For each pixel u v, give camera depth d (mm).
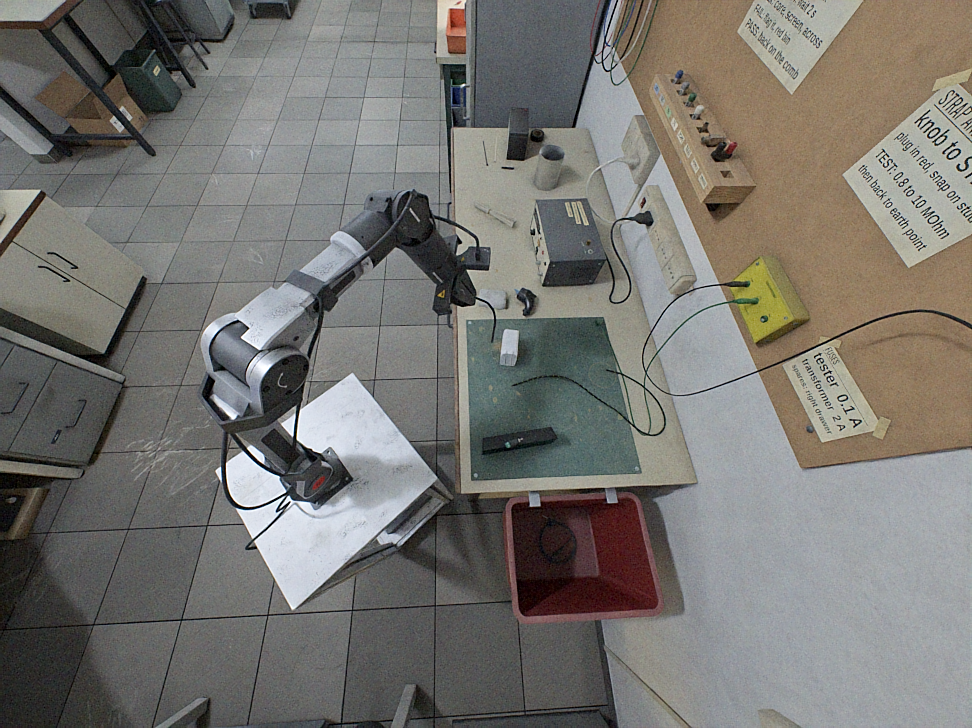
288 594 591
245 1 3337
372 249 357
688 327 745
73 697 1203
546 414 778
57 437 1395
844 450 429
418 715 1207
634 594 758
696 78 675
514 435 696
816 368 460
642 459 741
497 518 1493
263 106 2804
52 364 1385
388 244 415
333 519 645
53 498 1482
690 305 737
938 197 338
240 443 372
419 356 1832
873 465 413
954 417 332
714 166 564
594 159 1194
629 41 874
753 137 549
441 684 1245
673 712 826
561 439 753
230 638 1287
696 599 743
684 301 757
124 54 2557
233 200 2316
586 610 682
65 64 2498
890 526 398
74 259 1599
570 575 945
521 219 1054
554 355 845
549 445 747
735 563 631
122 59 2538
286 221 2242
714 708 696
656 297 865
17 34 2227
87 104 2492
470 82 1251
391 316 1939
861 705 432
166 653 1263
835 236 433
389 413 1689
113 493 1497
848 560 443
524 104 1324
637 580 755
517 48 1162
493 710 1218
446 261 505
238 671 1246
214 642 1281
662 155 794
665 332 830
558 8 1074
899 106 367
